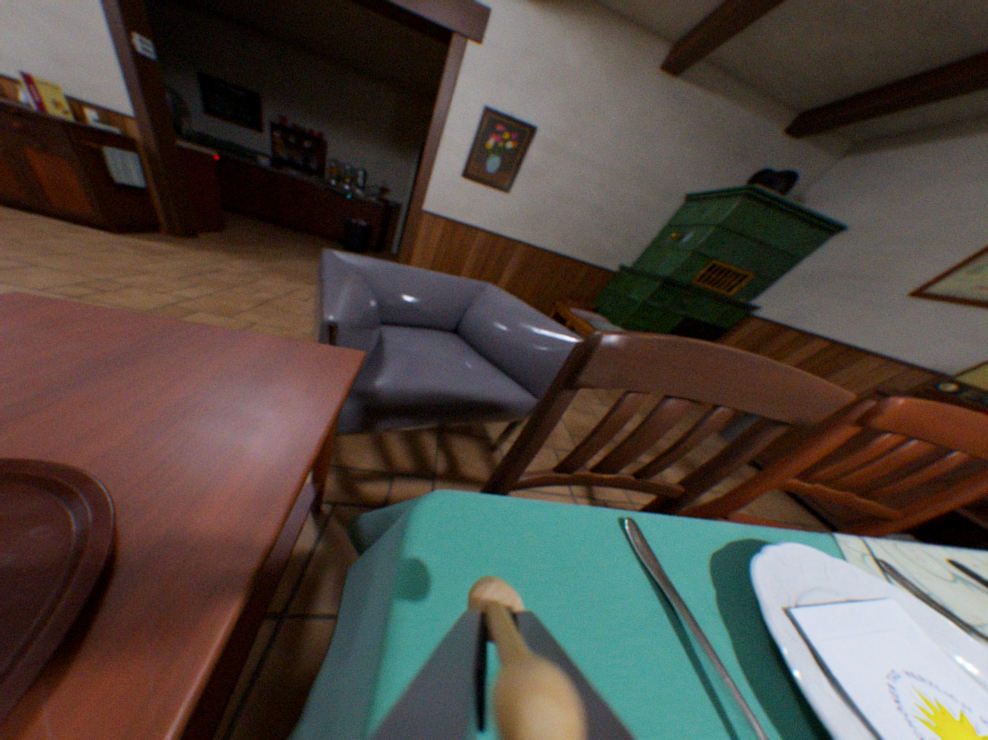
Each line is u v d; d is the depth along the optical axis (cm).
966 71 127.9
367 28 255.6
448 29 166.5
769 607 17.0
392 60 298.8
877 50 138.6
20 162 177.3
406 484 91.2
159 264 186.1
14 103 165.1
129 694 11.6
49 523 15.3
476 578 15.5
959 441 50.4
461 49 171.6
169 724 11.3
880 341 161.3
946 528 123.4
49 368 24.3
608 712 5.2
